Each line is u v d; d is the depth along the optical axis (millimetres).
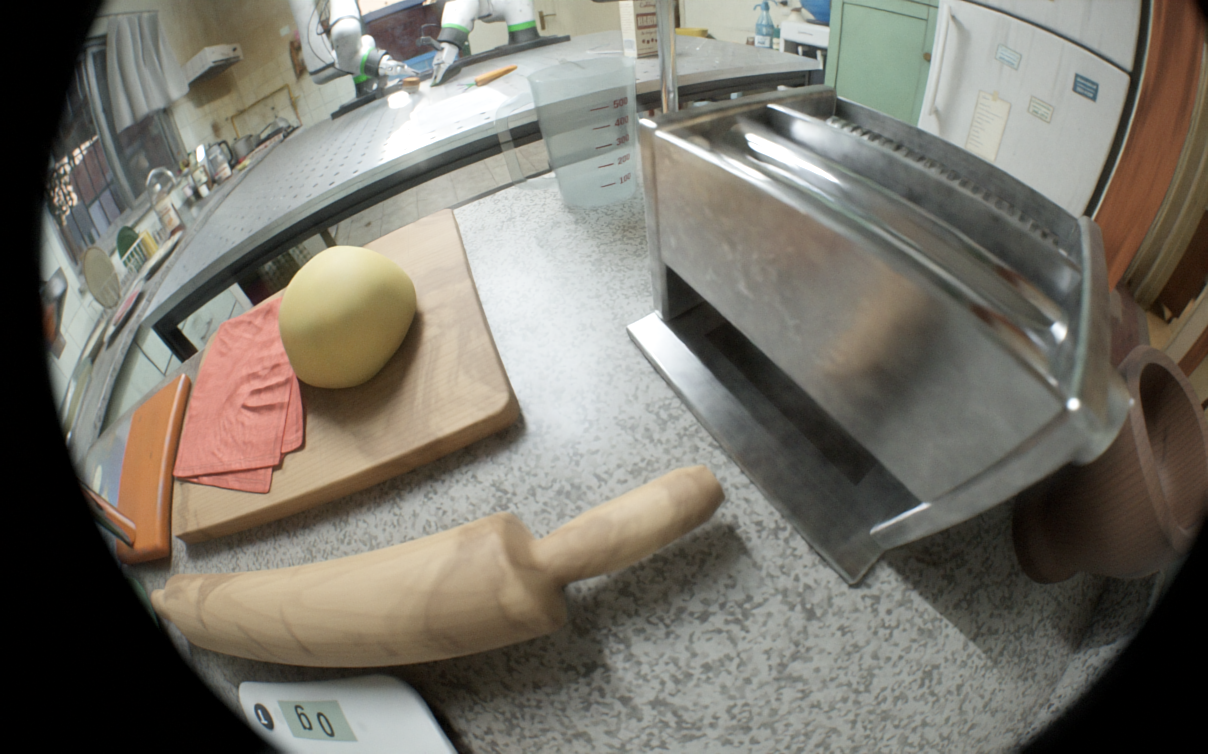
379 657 57
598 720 69
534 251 300
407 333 213
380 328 177
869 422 100
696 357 204
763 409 176
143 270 409
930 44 856
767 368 194
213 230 459
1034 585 66
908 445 87
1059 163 537
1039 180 613
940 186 110
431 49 7919
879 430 97
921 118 886
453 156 577
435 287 247
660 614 110
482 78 827
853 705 59
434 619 71
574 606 113
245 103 1570
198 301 344
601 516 115
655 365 204
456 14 925
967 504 68
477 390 181
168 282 319
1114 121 336
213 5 852
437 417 168
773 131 174
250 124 1684
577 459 169
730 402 181
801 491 141
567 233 316
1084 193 490
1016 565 81
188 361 197
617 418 187
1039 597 58
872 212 114
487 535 99
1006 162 691
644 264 279
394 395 177
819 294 102
